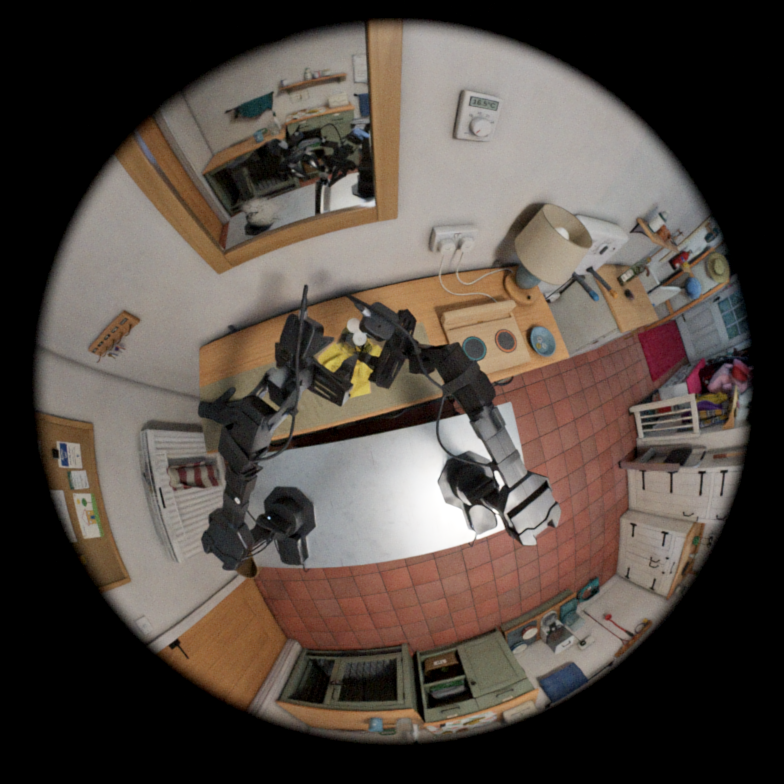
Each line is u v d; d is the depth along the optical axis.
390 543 0.691
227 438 0.267
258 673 0.524
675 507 0.730
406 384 0.744
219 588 0.811
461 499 0.650
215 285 0.542
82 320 0.265
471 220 0.592
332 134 0.263
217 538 0.301
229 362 0.758
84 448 0.338
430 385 0.745
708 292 0.631
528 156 0.349
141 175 0.124
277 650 0.871
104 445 0.476
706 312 1.084
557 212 0.511
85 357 0.382
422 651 1.080
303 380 0.323
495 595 1.218
